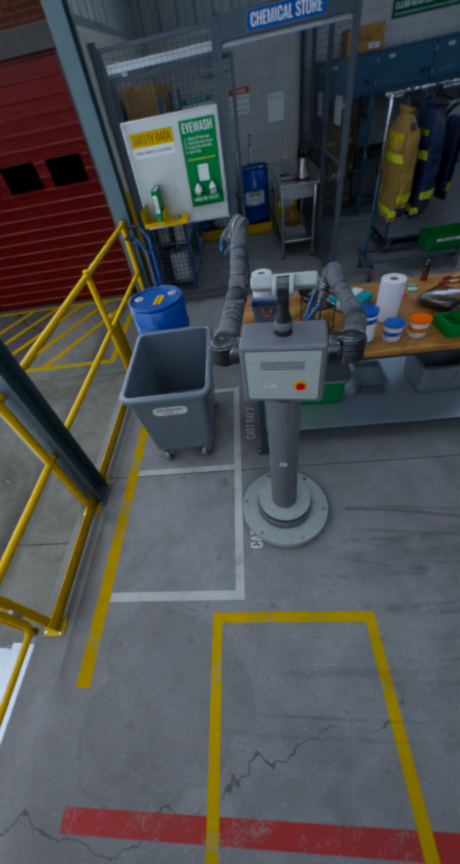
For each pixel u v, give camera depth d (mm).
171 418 2196
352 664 1567
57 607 1860
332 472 2291
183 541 2114
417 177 3328
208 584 1912
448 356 2444
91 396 5212
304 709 1485
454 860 1158
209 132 3090
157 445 2453
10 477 4297
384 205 3636
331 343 1197
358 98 4977
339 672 1554
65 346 6431
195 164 3270
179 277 4580
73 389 5415
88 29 2769
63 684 1689
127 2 4425
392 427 2475
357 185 5317
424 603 1688
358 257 4230
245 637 1707
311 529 1990
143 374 2454
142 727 1528
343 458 2355
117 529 2245
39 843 1333
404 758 1338
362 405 2347
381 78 4430
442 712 1412
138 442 2770
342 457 2362
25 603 3155
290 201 5603
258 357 1208
